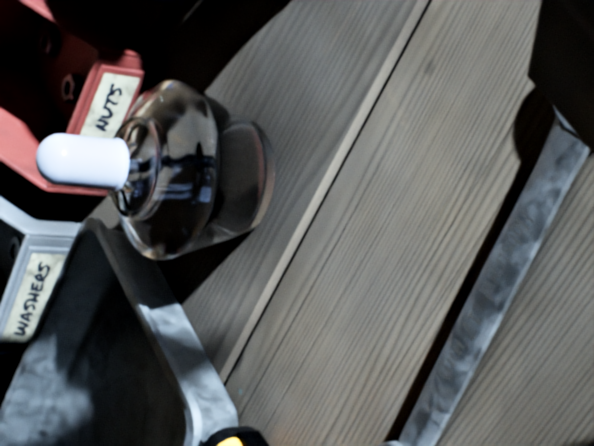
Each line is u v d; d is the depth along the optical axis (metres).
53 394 0.713
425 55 0.470
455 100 0.454
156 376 0.623
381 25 0.493
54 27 0.755
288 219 0.540
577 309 0.400
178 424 0.602
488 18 0.442
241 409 0.563
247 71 0.575
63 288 0.657
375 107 0.494
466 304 0.436
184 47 0.626
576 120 0.073
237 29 0.584
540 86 0.073
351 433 0.494
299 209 0.533
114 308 0.666
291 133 0.542
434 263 0.459
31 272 0.698
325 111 0.522
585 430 0.394
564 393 0.402
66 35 0.740
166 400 0.613
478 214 0.441
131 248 0.626
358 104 0.503
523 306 0.420
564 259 0.406
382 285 0.484
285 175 0.544
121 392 0.653
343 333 0.503
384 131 0.488
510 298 0.420
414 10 0.477
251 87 0.571
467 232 0.445
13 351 0.736
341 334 0.504
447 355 0.442
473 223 0.443
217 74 0.597
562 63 0.065
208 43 0.606
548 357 0.409
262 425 0.548
